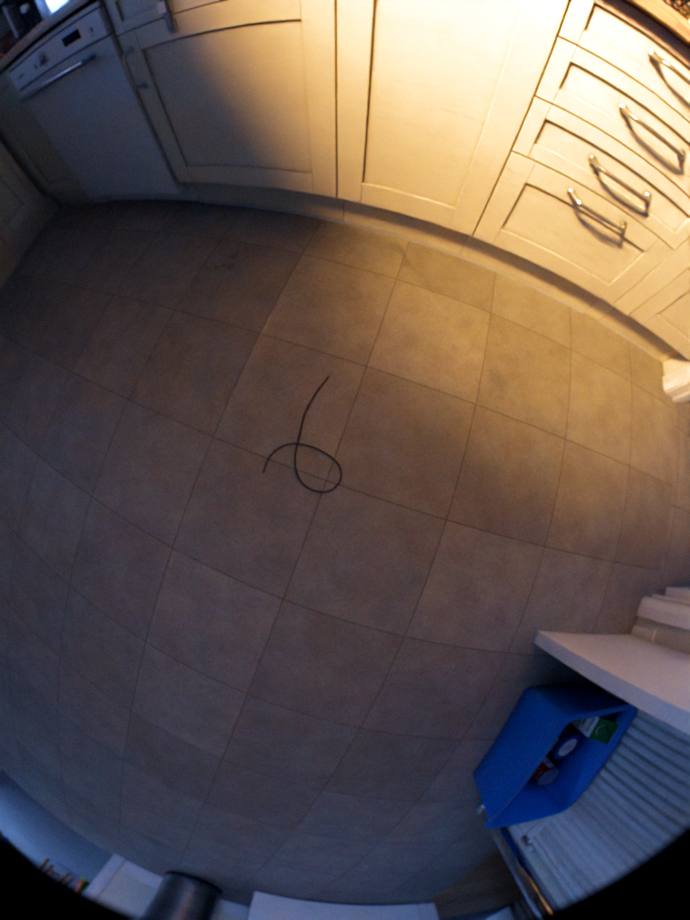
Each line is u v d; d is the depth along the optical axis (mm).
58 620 577
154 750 470
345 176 682
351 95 454
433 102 423
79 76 348
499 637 593
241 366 787
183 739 497
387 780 465
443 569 649
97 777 376
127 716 503
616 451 715
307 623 618
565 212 527
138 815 327
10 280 946
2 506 664
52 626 568
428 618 617
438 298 843
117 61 338
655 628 472
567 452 719
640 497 673
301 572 652
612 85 204
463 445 729
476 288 856
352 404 758
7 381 791
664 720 133
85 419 750
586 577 621
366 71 389
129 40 290
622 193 391
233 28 311
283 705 551
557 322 830
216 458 723
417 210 717
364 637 607
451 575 645
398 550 664
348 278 860
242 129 598
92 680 529
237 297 846
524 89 311
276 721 535
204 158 712
